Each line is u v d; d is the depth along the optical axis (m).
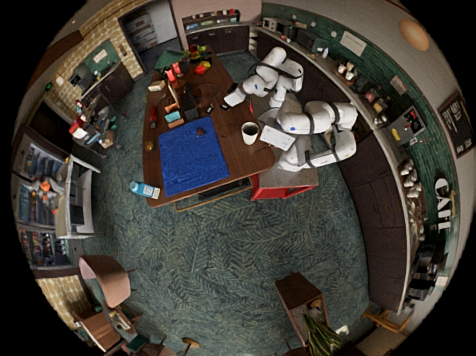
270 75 0.518
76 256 0.786
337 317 0.904
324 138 1.796
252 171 0.706
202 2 1.167
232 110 0.834
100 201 1.467
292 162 0.742
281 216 1.490
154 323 0.858
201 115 0.822
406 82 0.420
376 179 1.000
